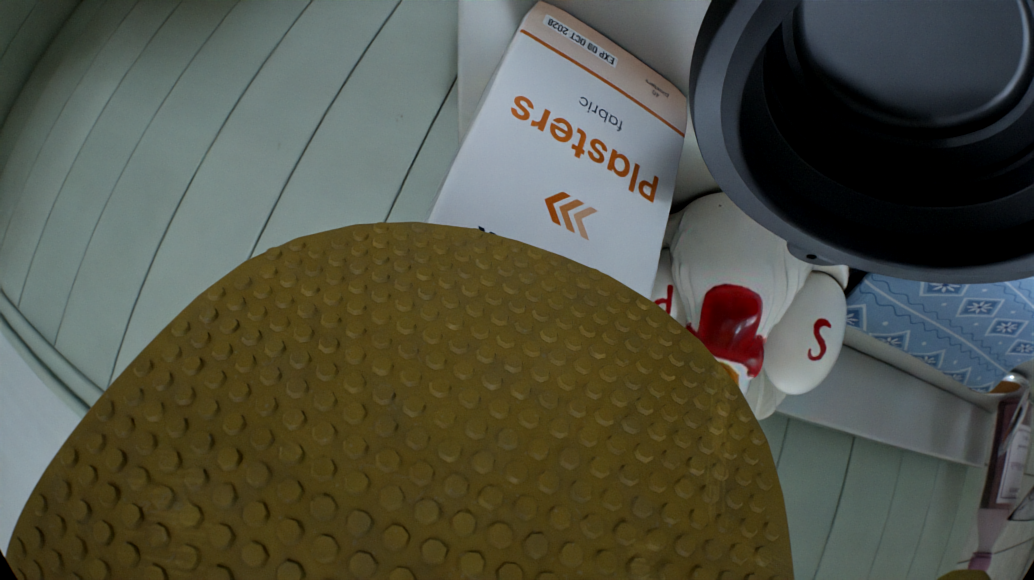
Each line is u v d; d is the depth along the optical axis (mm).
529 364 65
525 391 60
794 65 111
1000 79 71
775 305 183
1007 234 82
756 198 115
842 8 90
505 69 124
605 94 137
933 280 109
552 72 130
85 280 286
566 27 136
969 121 92
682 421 63
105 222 302
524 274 80
